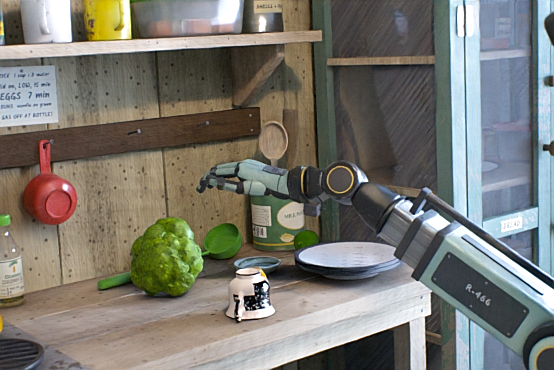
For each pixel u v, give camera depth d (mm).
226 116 1978
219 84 1987
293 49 2109
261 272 1630
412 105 1910
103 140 1795
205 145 1979
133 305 1621
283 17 2081
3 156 1669
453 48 1785
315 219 2204
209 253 1910
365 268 1712
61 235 1783
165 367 1344
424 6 1845
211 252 1901
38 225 1751
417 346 1779
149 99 1879
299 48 2120
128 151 1834
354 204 1496
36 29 1575
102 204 1834
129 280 1764
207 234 1945
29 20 1577
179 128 1905
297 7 2104
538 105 1979
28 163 1701
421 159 1911
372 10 1964
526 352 1348
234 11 1906
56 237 1777
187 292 1686
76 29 1762
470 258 1392
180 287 1633
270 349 1508
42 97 1726
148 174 1895
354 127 2195
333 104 2103
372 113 2229
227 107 2006
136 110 1862
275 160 1938
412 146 1926
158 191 1914
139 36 1850
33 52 1490
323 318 1538
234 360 1462
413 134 1919
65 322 1541
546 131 2005
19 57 1476
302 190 1534
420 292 1687
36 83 1716
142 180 1887
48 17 1573
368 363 2305
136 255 1652
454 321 1873
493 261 1408
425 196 1453
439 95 1818
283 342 1525
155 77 1883
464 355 1899
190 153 1956
